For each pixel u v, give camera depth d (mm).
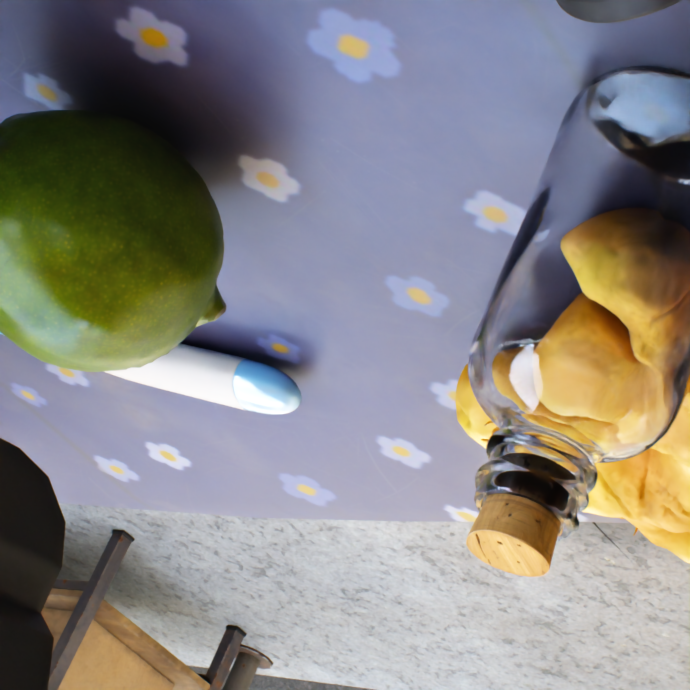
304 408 502
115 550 2937
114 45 381
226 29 360
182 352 488
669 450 370
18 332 383
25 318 377
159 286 377
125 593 3257
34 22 386
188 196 384
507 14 323
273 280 444
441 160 370
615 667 2618
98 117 384
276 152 393
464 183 374
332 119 373
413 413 477
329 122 374
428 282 415
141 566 3086
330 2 340
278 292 448
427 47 340
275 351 478
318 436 514
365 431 499
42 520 95
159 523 2860
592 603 2448
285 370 485
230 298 461
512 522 280
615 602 2414
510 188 369
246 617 3101
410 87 353
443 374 451
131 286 373
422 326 434
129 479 605
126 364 394
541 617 2565
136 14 368
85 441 591
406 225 397
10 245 369
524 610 2568
